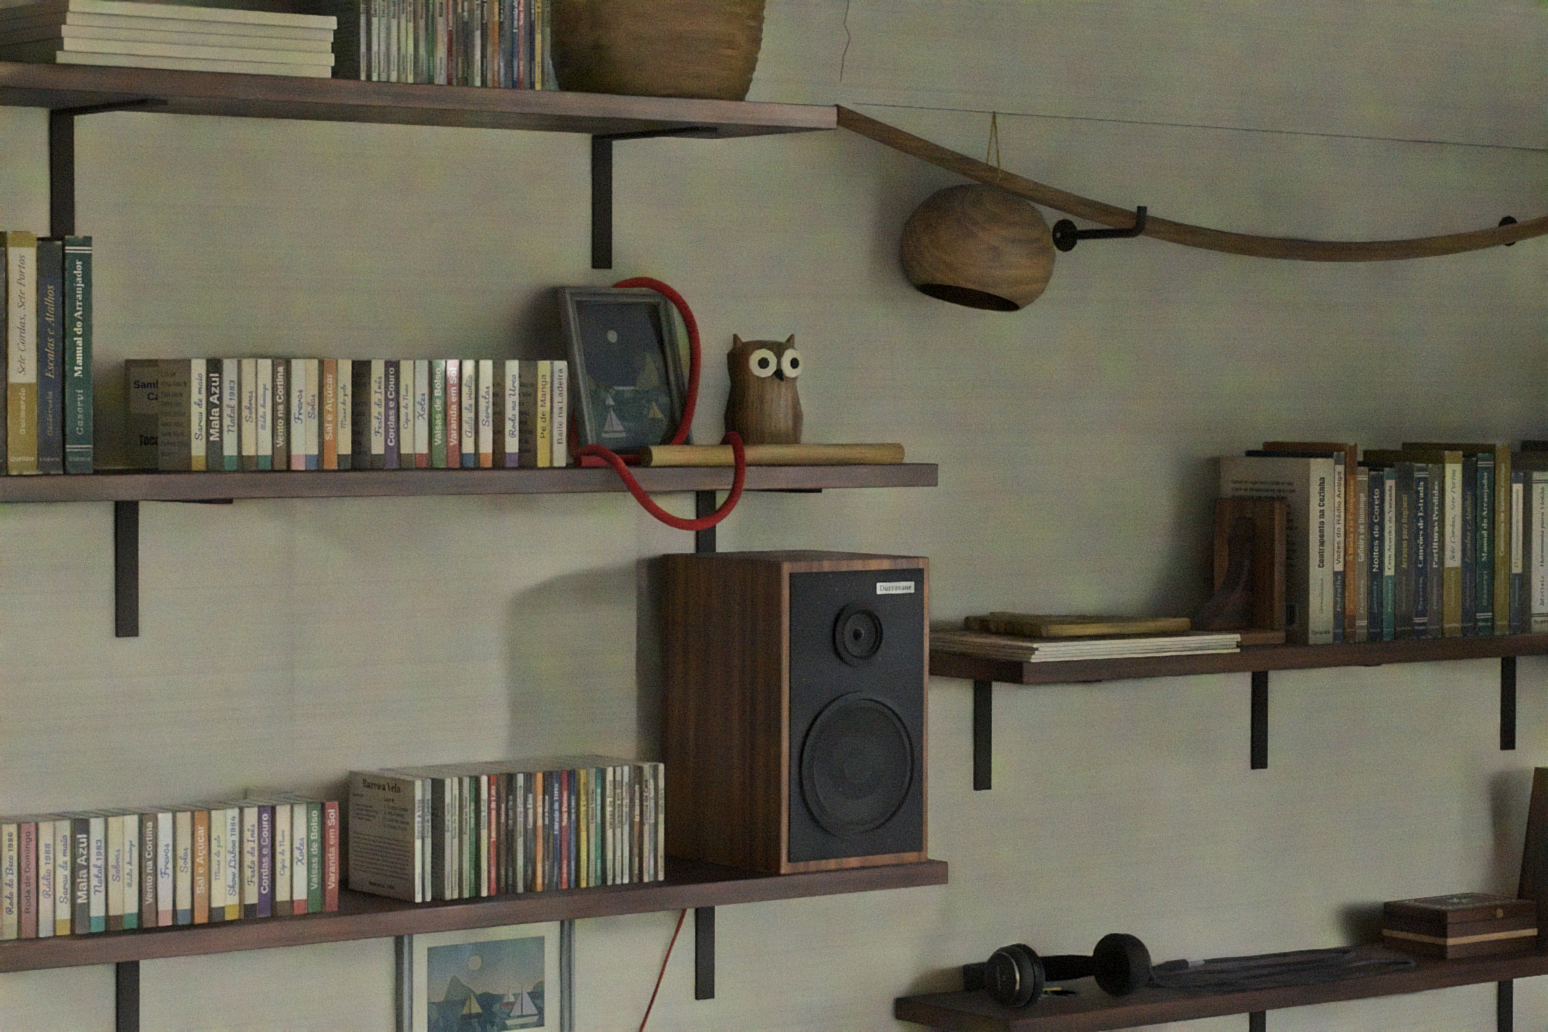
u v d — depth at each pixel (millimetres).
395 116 4034
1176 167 4838
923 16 4597
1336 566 4730
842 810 4236
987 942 4693
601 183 4329
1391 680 5083
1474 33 5140
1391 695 5083
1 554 3923
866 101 4551
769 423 4301
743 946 4479
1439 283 5115
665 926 4414
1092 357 4766
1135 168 4798
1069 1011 4495
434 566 4222
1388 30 5047
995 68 4663
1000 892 4703
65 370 3733
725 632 4266
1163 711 4850
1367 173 5032
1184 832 4876
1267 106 4926
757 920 4490
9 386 3698
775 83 4473
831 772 4227
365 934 3881
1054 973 4676
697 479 4128
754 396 4303
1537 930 5088
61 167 3943
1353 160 5017
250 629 4092
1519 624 4919
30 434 3712
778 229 4481
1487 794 5194
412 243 4195
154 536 4023
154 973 4036
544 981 4313
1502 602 4903
